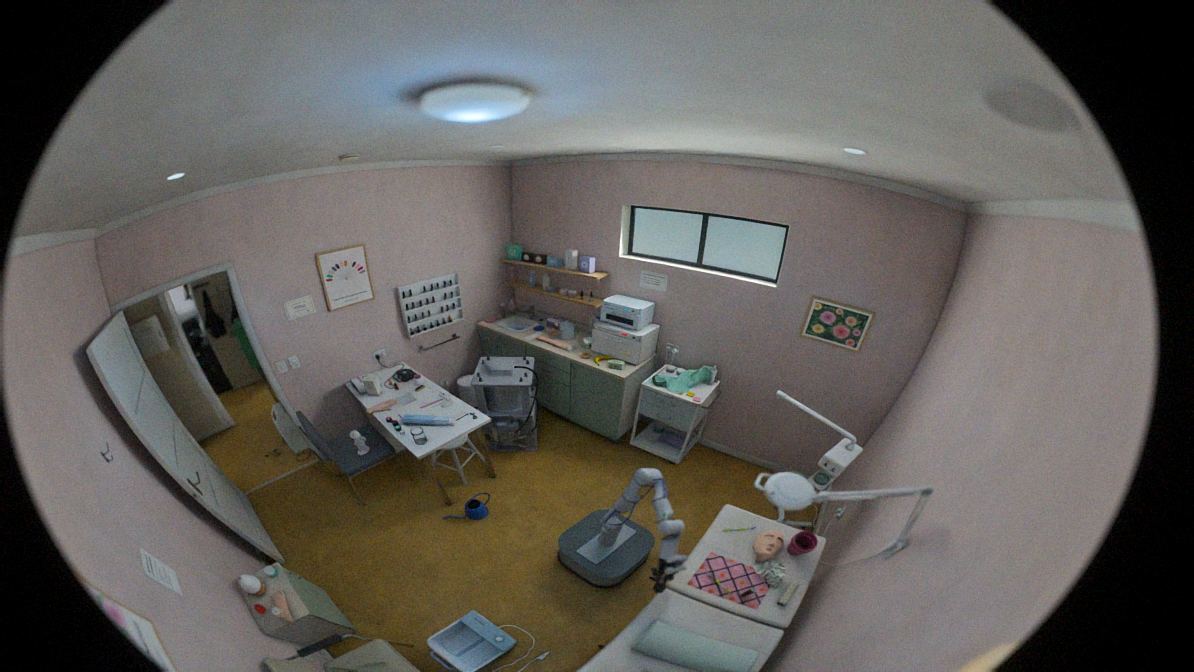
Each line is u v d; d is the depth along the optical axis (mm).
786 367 2186
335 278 2103
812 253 1783
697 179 2016
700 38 349
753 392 2424
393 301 2575
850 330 1791
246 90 297
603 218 2591
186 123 282
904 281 1464
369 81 486
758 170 1750
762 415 2443
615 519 1575
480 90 623
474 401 3311
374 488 2252
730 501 2262
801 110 629
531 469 2626
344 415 2507
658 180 2181
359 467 1975
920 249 1323
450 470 2549
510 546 1909
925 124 386
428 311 2839
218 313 2814
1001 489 381
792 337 2081
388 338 2653
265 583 842
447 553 1796
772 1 179
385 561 1640
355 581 1423
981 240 883
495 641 1098
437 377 3208
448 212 2638
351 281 2213
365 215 2104
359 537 1781
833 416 2064
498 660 1063
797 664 590
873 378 1791
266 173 1318
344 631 956
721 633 876
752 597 1038
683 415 2381
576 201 2665
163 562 348
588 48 440
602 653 835
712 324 2424
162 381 1808
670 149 1808
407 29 288
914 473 1011
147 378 1014
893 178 1150
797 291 1943
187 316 3802
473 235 2933
